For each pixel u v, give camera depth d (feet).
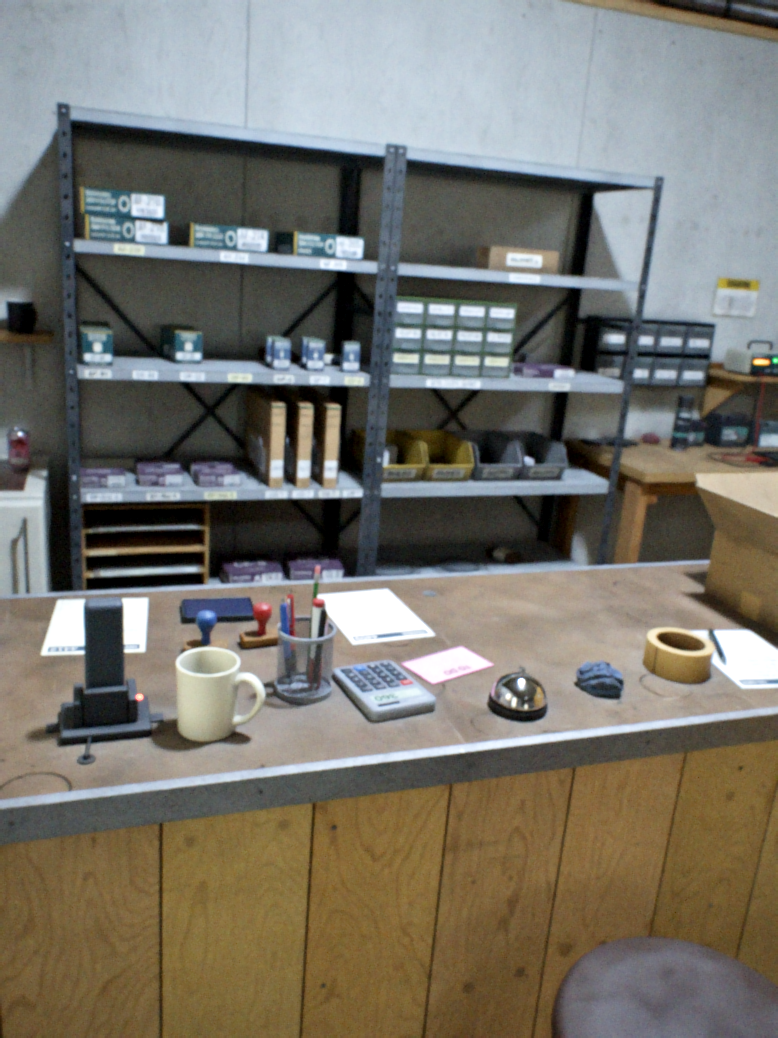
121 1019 3.665
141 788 3.231
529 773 3.985
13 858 3.290
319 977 3.944
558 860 4.207
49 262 8.886
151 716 3.715
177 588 5.127
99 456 9.615
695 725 4.028
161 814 3.270
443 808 3.884
